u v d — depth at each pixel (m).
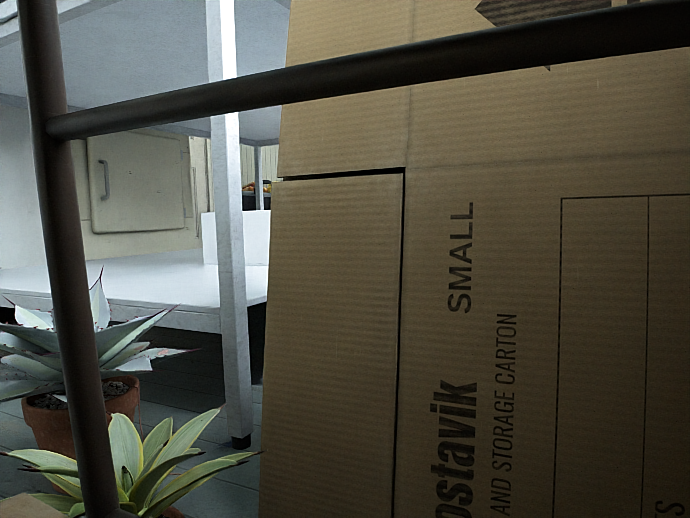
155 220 2.171
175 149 2.270
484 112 0.440
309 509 0.497
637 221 0.378
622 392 0.377
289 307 0.521
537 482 0.400
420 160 0.463
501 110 0.433
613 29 0.148
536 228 0.412
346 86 0.194
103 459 0.315
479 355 0.428
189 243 2.408
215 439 0.789
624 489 0.371
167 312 0.751
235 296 0.727
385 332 0.470
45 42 0.277
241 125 2.169
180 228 2.317
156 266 1.425
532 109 0.421
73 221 0.295
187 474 0.430
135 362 0.642
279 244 0.532
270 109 1.864
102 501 0.315
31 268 1.482
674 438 0.359
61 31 1.014
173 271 1.273
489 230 0.430
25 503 0.187
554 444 0.396
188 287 0.965
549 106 0.415
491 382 0.422
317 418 0.497
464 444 0.429
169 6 0.921
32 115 0.280
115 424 0.466
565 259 0.401
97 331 0.647
